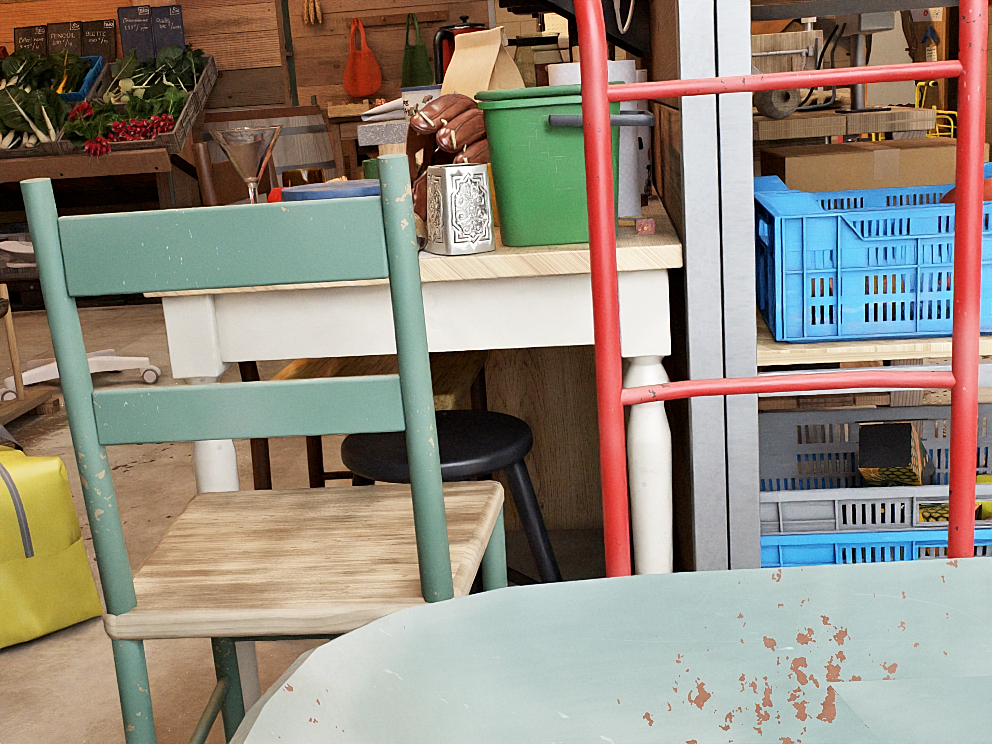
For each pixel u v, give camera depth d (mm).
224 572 1287
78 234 1084
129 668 1219
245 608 1196
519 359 2520
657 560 1585
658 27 1933
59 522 2233
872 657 684
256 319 1574
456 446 1733
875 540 1598
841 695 682
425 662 674
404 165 1041
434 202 1500
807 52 4790
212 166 1993
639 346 1512
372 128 2433
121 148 5831
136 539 2733
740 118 1415
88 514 1173
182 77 6170
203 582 1264
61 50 6334
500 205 1537
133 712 1228
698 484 1524
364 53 9027
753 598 696
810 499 1593
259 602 1202
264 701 598
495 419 1855
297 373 2219
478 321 1546
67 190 6848
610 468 1197
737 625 694
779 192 1813
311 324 1568
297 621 1187
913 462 1750
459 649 684
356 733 619
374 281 1505
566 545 2512
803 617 691
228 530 1416
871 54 10452
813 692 684
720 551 1542
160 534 2754
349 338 1568
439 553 1159
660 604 700
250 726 573
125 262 1087
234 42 6556
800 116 2572
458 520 1394
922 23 10364
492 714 673
